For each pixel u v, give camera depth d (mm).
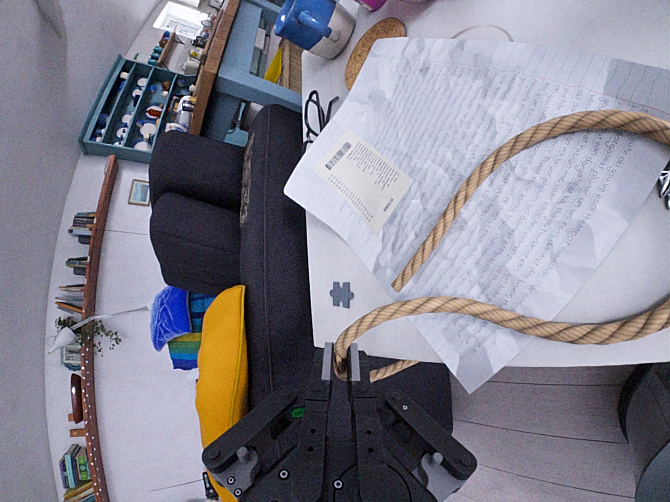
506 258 127
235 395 333
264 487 72
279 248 412
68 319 1444
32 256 1322
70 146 1697
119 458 1424
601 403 346
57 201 1597
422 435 95
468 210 150
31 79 1120
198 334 1489
